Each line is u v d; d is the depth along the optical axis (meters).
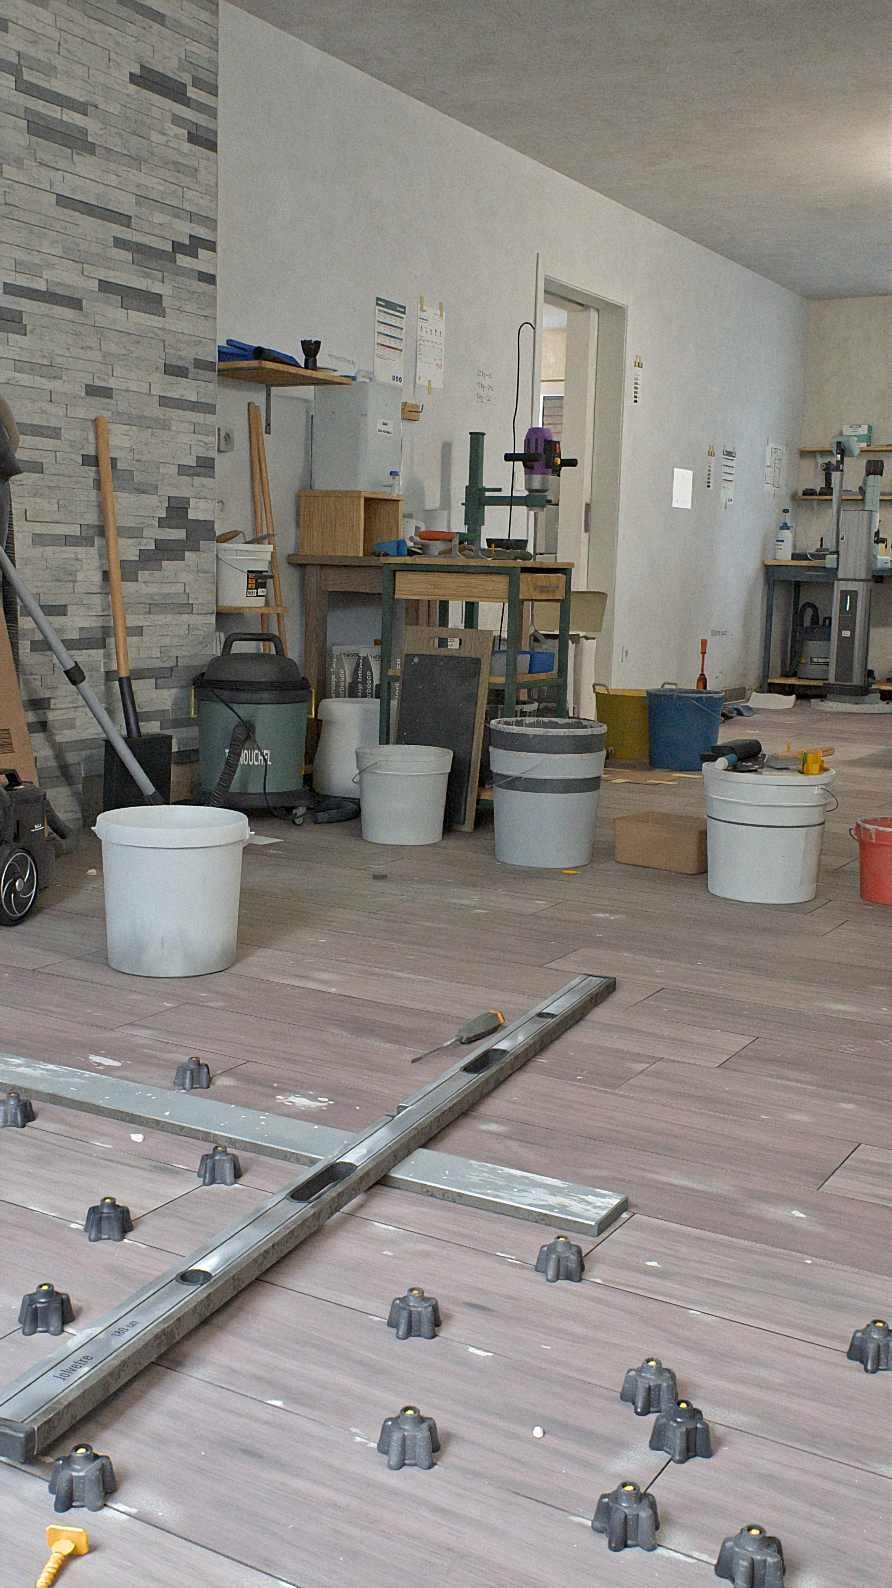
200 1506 1.331
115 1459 1.396
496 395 6.710
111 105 4.385
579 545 7.898
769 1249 1.865
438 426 6.327
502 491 6.837
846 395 10.047
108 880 2.993
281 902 3.655
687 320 8.416
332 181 5.553
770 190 7.224
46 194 4.218
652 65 5.483
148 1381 1.528
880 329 9.899
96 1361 1.454
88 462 4.437
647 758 6.580
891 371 9.892
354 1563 1.262
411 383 6.123
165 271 4.640
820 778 3.756
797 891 3.805
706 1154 2.160
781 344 9.723
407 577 4.808
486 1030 2.648
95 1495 1.320
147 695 4.753
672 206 7.591
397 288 5.974
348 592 5.885
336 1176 1.970
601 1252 1.842
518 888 3.891
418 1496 1.354
